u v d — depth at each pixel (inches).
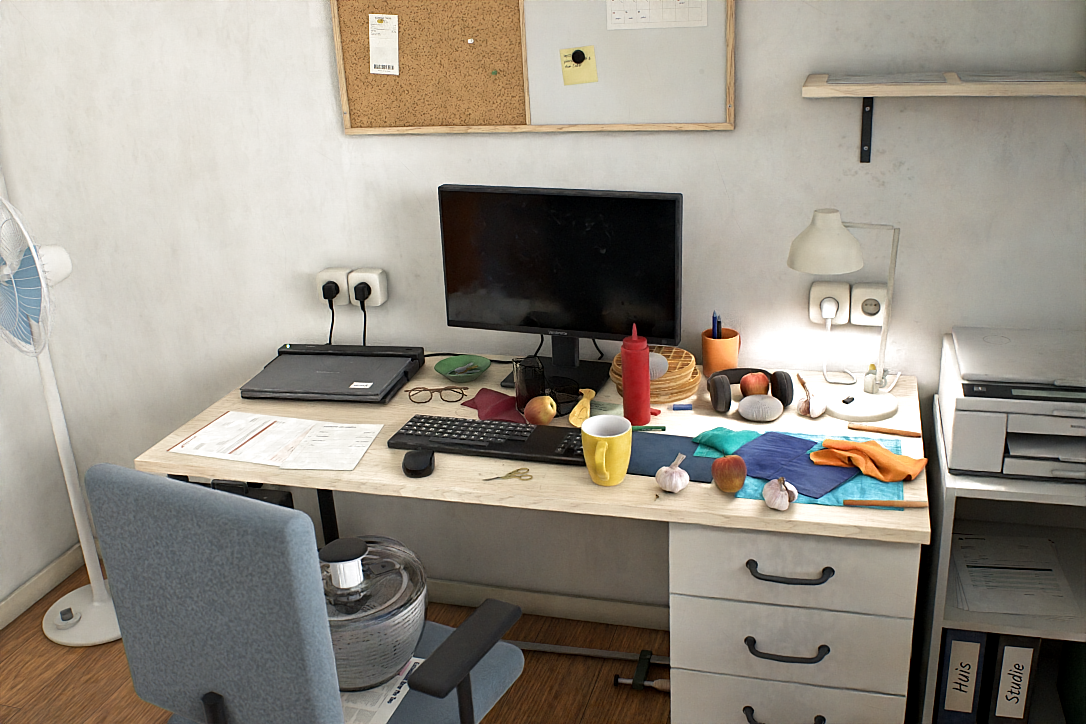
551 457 77.08
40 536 117.77
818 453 74.98
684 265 92.47
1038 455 72.87
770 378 88.13
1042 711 87.42
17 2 101.87
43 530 118.19
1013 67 79.44
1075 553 85.53
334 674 56.63
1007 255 84.48
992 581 82.21
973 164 82.76
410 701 69.25
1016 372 74.96
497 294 92.11
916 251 86.42
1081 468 72.41
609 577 106.29
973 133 81.94
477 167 94.62
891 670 70.64
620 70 87.50
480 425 82.66
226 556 55.47
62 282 112.61
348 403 90.49
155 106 101.66
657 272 86.43
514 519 107.00
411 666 72.78
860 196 86.13
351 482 76.72
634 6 85.29
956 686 80.62
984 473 74.68
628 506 70.91
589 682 99.06
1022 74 77.49
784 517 68.16
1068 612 77.71
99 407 117.43
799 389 88.00
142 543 58.82
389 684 71.03
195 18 97.14
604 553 105.43
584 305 89.68
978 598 80.18
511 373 93.06
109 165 105.58
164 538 57.63
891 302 86.90
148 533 58.21
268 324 106.97
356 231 100.35
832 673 72.02
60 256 101.45
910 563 67.46
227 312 107.88
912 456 75.26
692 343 94.85
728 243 90.66
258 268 104.93
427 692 60.19
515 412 86.25
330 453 80.97
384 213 98.85
